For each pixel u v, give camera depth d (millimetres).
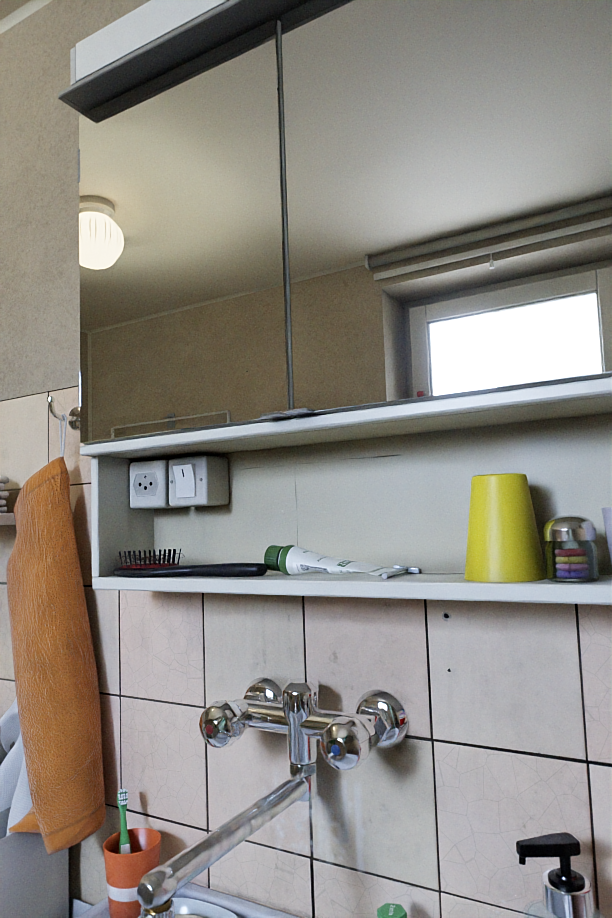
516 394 544
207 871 825
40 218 1078
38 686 876
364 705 714
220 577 739
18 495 1056
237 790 809
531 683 642
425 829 686
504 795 648
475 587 570
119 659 924
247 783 802
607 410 597
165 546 883
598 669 612
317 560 699
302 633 776
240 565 728
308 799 698
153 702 886
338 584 637
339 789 739
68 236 1040
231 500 832
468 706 671
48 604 897
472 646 673
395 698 707
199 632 853
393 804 706
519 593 551
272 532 798
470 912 658
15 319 1096
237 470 830
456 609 684
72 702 874
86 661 904
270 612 799
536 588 544
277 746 783
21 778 915
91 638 926
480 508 597
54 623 891
